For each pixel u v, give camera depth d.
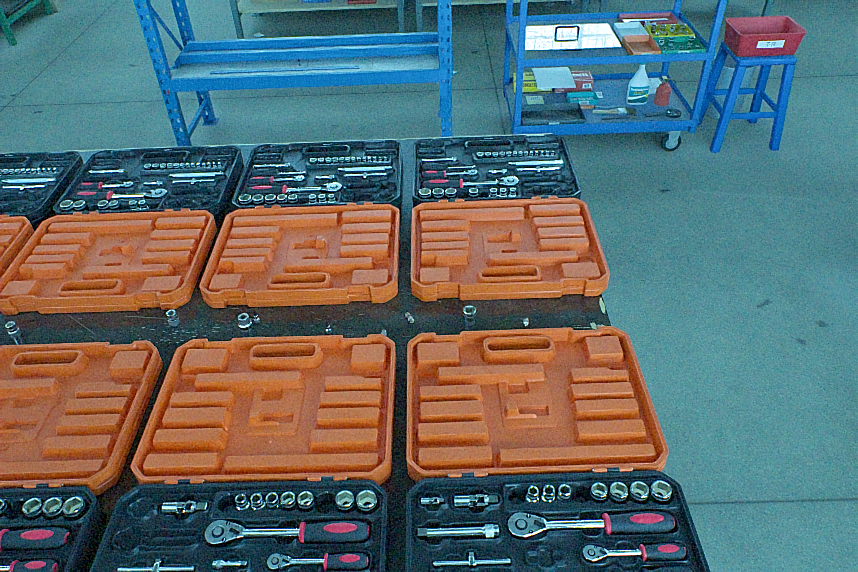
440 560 1.010
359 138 3.684
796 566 1.793
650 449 1.146
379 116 3.877
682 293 2.632
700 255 2.808
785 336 2.437
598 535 1.031
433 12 5.176
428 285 1.486
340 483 1.111
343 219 1.702
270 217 1.718
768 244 2.848
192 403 1.260
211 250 1.687
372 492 1.089
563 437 1.194
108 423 1.229
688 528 1.034
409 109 3.931
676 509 1.063
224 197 1.815
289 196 1.772
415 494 1.099
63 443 1.199
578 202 1.716
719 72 3.447
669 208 3.074
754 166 3.323
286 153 1.983
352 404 1.252
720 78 3.558
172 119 3.389
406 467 1.183
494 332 1.368
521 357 1.327
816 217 2.982
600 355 1.318
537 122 3.316
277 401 1.275
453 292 1.504
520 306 1.490
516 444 1.186
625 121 3.364
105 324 1.492
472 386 1.261
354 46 3.360
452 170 1.861
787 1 5.088
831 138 3.505
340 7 4.689
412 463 1.137
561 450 1.151
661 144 3.435
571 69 4.281
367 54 3.353
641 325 2.505
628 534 1.052
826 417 2.158
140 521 1.083
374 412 1.226
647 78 3.417
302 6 4.721
